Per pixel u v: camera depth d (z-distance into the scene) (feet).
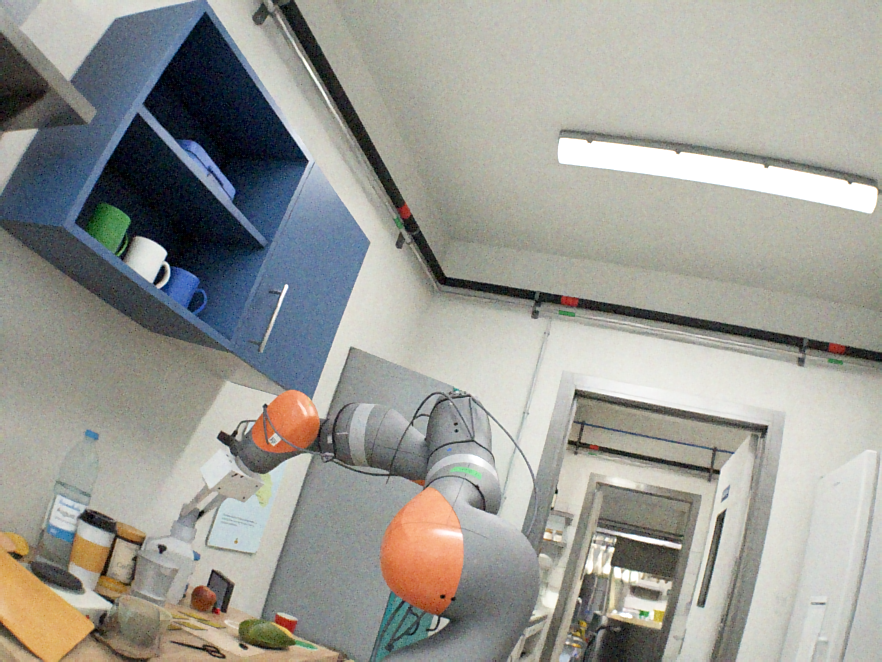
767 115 5.973
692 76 5.883
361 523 7.207
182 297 4.181
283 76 5.840
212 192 3.968
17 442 3.644
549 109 7.107
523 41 6.201
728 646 7.303
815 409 8.302
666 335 9.360
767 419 8.439
